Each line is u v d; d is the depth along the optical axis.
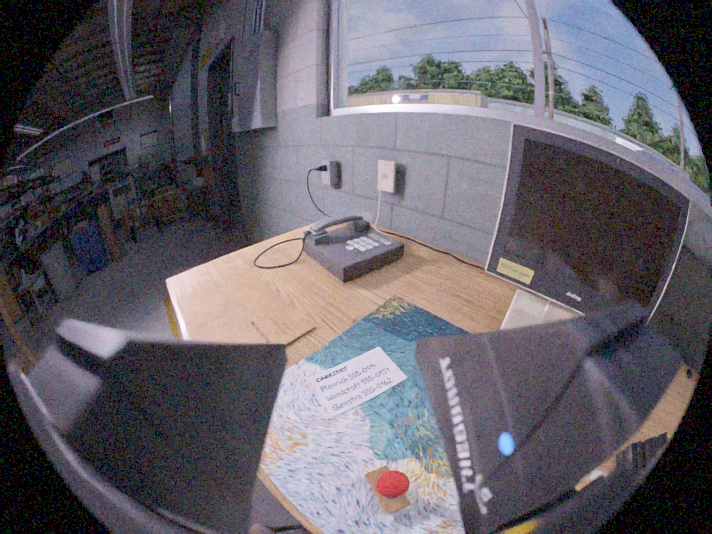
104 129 3.976
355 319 0.451
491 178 0.590
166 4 1.178
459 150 0.625
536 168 0.312
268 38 0.900
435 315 0.454
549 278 0.354
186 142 3.079
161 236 2.769
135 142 5.139
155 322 1.345
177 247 2.435
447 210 0.731
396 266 0.622
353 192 0.998
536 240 0.355
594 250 0.272
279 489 0.181
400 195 0.840
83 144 3.510
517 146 0.322
